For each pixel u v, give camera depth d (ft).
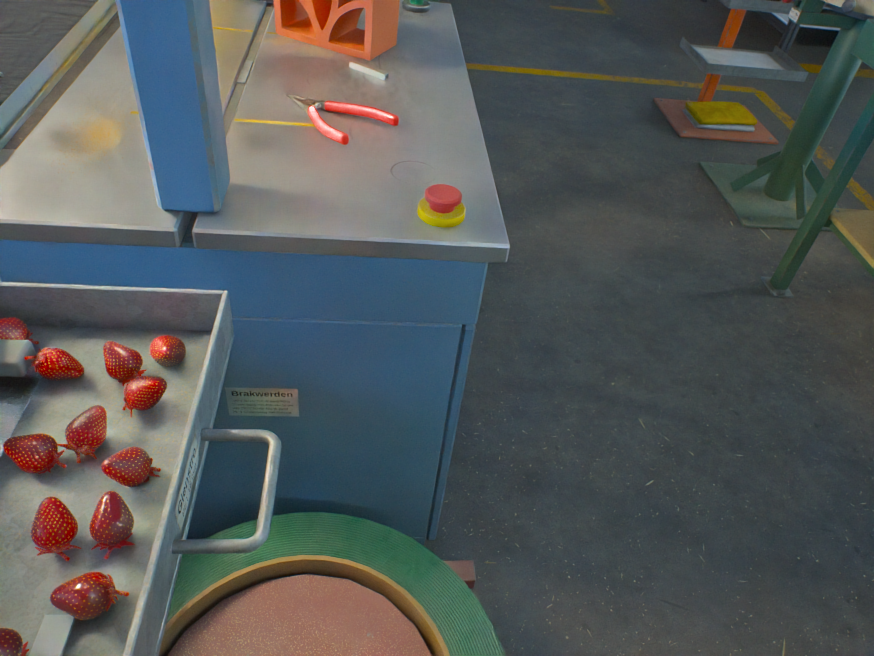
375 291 2.766
